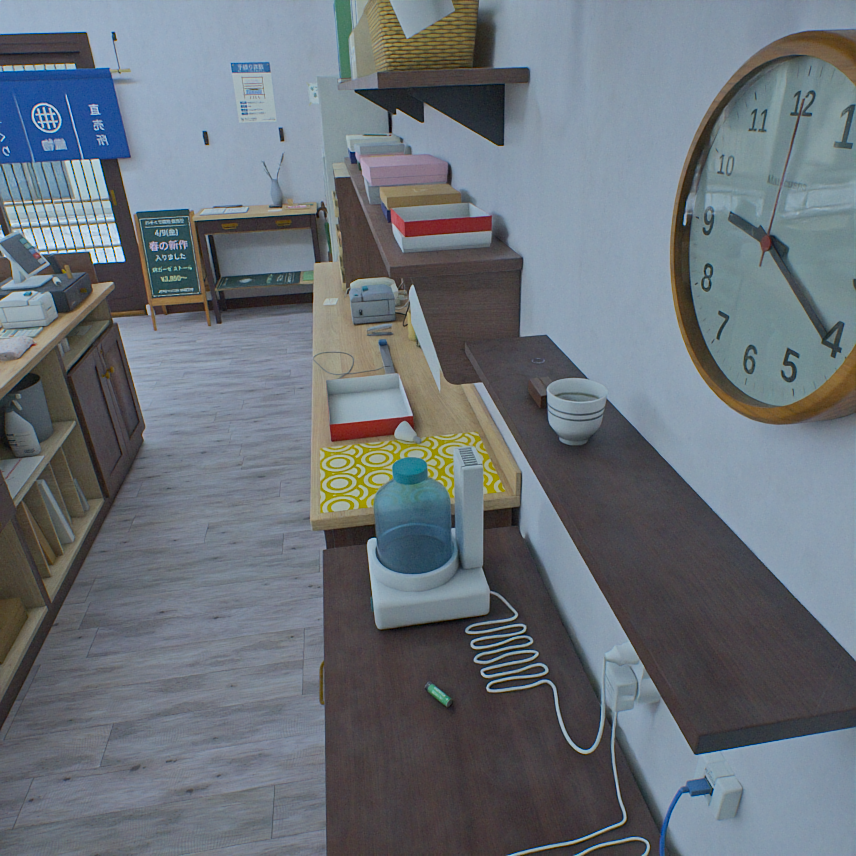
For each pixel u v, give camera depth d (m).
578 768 0.930
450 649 1.135
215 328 5.430
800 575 0.551
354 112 3.230
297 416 3.905
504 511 1.488
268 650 2.273
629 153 0.779
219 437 3.699
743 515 0.624
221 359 4.789
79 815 1.772
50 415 2.781
